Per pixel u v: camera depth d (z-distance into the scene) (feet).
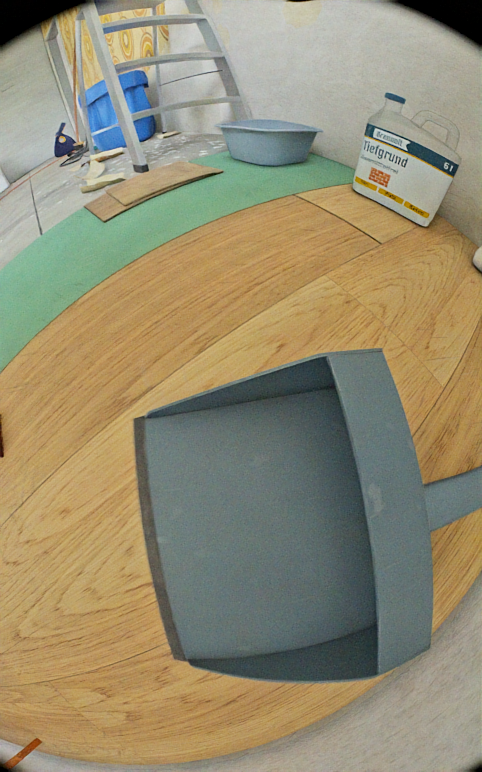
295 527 0.562
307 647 0.438
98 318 0.810
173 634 0.466
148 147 1.980
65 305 0.885
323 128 1.232
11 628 0.400
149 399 0.694
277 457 0.622
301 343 0.738
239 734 0.301
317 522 0.563
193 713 0.347
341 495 0.582
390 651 0.272
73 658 0.400
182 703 0.365
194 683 0.404
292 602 0.495
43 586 0.494
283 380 0.572
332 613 0.474
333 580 0.508
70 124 3.824
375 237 0.950
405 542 0.360
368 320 0.767
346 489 0.586
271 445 0.633
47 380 0.734
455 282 0.865
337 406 0.660
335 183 1.240
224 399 0.628
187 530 0.569
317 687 0.383
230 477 0.610
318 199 1.080
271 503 0.585
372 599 0.476
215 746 0.265
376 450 0.420
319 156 1.528
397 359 0.715
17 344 0.837
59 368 0.747
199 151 1.633
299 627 0.466
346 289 0.815
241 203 1.092
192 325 0.773
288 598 0.499
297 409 0.661
